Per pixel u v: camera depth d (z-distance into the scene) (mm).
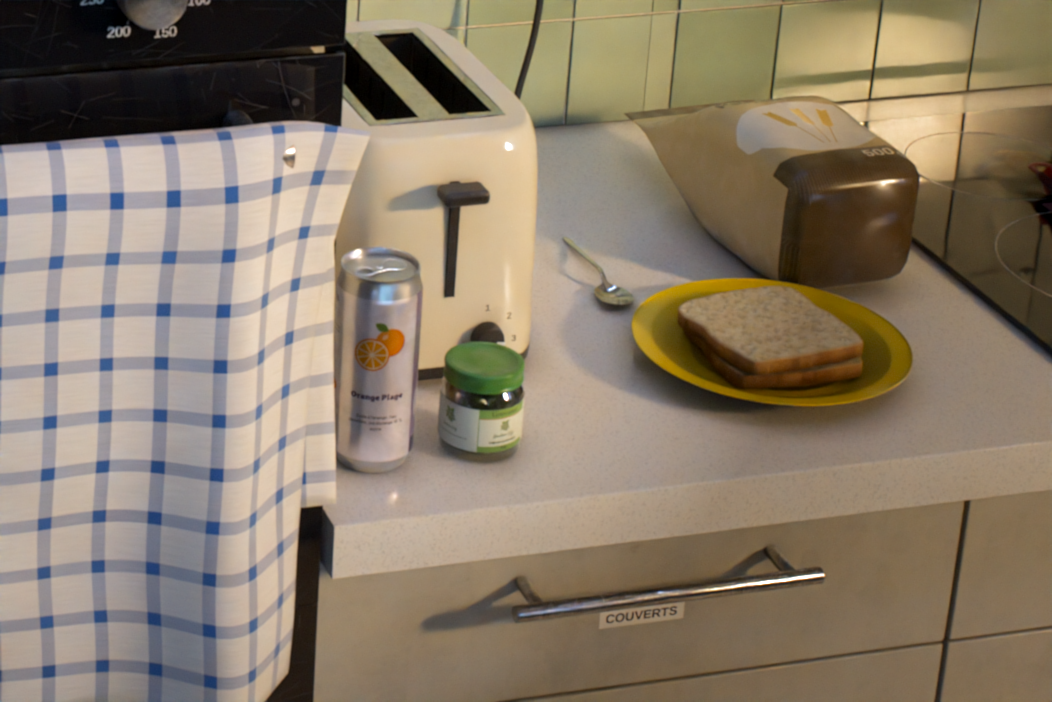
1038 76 2463
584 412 1861
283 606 1659
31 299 1530
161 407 1577
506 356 1797
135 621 1626
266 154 1546
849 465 1795
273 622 1647
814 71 2402
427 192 1838
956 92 2449
